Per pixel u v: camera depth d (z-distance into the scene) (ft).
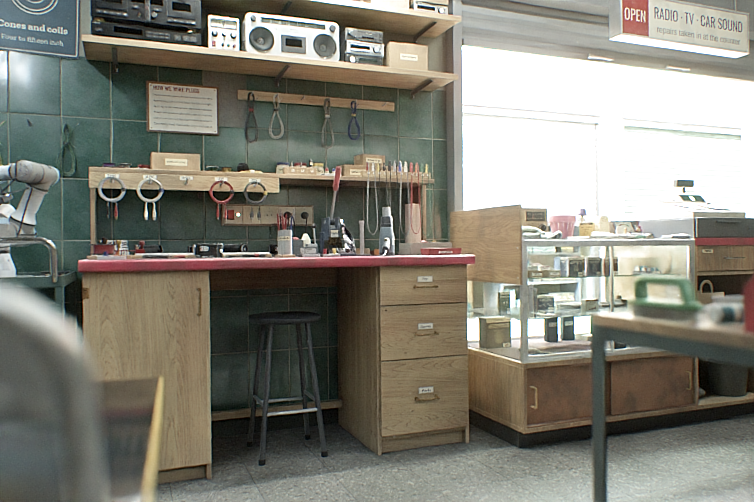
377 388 8.795
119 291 7.508
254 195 9.969
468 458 8.637
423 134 11.066
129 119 9.293
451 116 11.056
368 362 9.100
